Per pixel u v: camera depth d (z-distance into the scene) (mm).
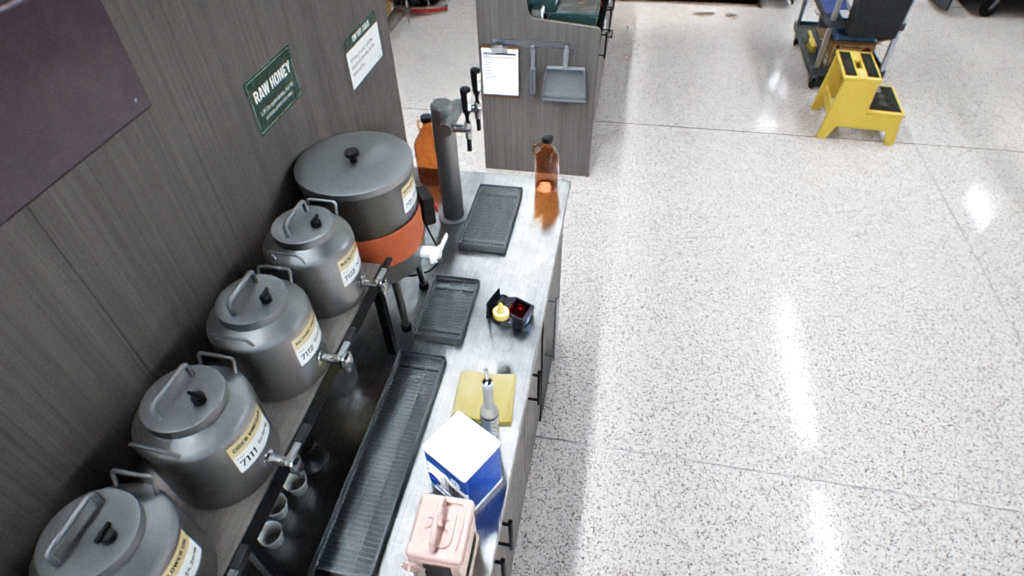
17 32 778
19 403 864
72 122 874
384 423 1533
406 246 1577
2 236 810
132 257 1042
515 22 3284
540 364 2220
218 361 1285
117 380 1041
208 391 975
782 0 6007
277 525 1337
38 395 892
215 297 1282
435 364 1684
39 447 904
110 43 922
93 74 899
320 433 1541
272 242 1283
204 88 1170
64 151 867
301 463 1050
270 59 1376
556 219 2142
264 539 1335
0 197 783
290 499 1414
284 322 1117
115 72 938
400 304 1709
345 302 1359
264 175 1409
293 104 1496
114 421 1045
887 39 4325
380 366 1691
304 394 1215
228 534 1011
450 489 1333
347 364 1208
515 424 1540
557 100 3508
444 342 1738
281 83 1428
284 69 1433
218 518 1032
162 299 1126
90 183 939
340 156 1513
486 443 1294
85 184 930
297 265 1246
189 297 1200
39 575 797
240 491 1036
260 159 1385
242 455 996
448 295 1879
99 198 959
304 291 1200
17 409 862
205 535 983
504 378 1633
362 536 1340
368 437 1505
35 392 887
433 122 1880
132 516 825
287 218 1244
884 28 4013
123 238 1017
